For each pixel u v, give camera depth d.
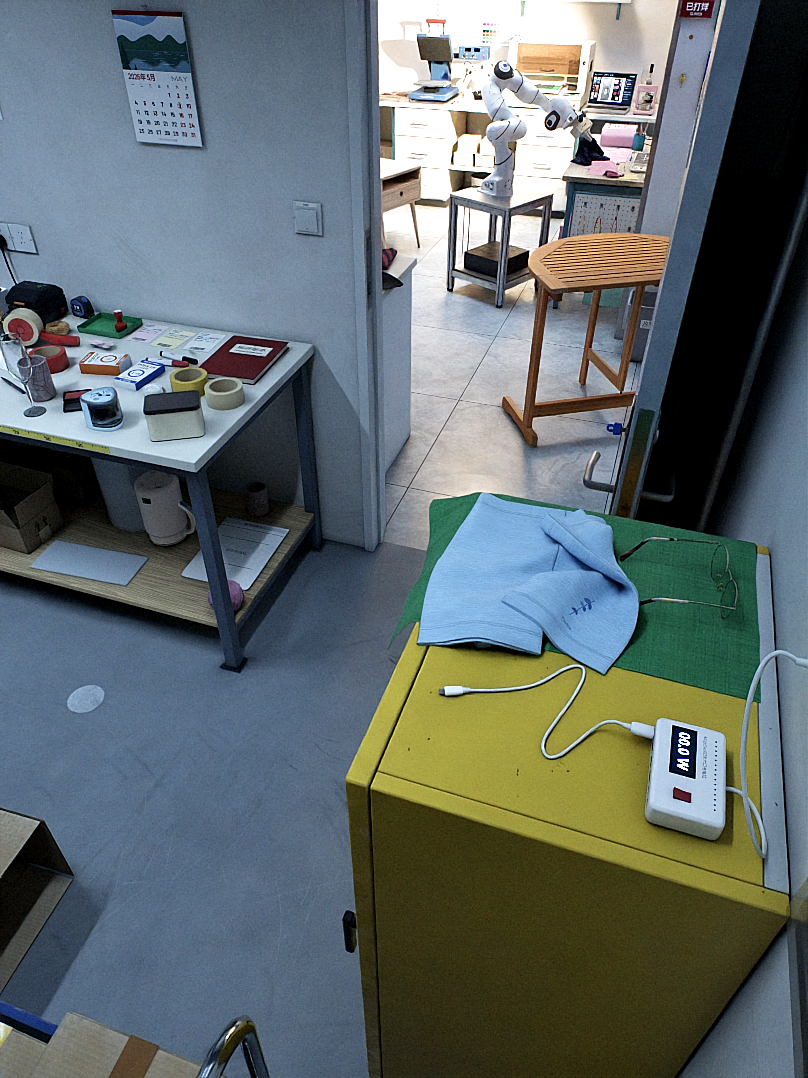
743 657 0.925
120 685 2.329
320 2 1.800
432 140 5.990
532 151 5.803
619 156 4.497
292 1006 1.635
